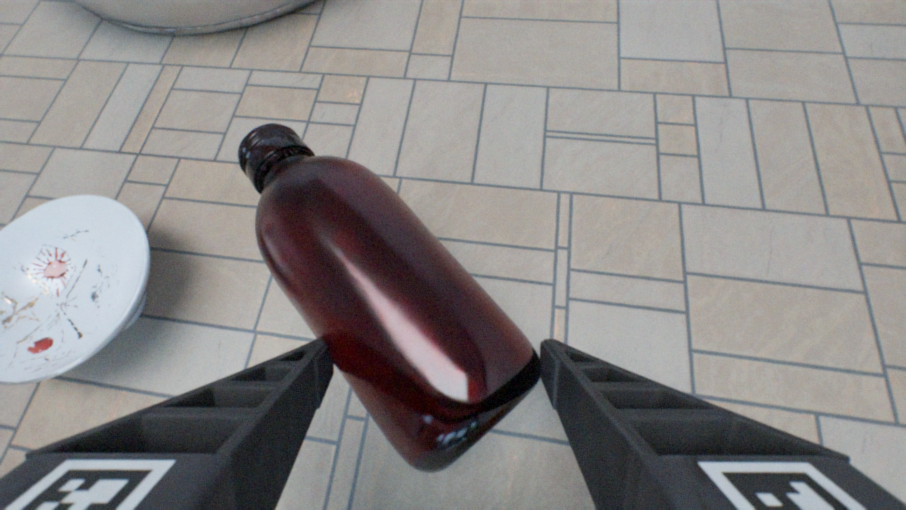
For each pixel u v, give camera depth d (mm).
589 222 184
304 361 116
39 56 254
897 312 160
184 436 86
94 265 178
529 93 214
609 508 84
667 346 162
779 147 191
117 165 217
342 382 166
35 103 239
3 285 169
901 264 167
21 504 60
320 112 220
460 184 197
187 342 177
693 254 175
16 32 265
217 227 198
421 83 222
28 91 243
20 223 171
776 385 153
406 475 151
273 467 90
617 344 163
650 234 180
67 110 235
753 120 198
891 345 156
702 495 63
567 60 221
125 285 172
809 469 68
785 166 187
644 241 179
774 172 186
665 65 214
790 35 215
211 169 211
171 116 227
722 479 65
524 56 224
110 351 178
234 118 223
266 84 231
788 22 219
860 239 172
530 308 171
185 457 70
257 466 82
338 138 213
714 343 161
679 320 165
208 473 67
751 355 158
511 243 183
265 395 99
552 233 183
